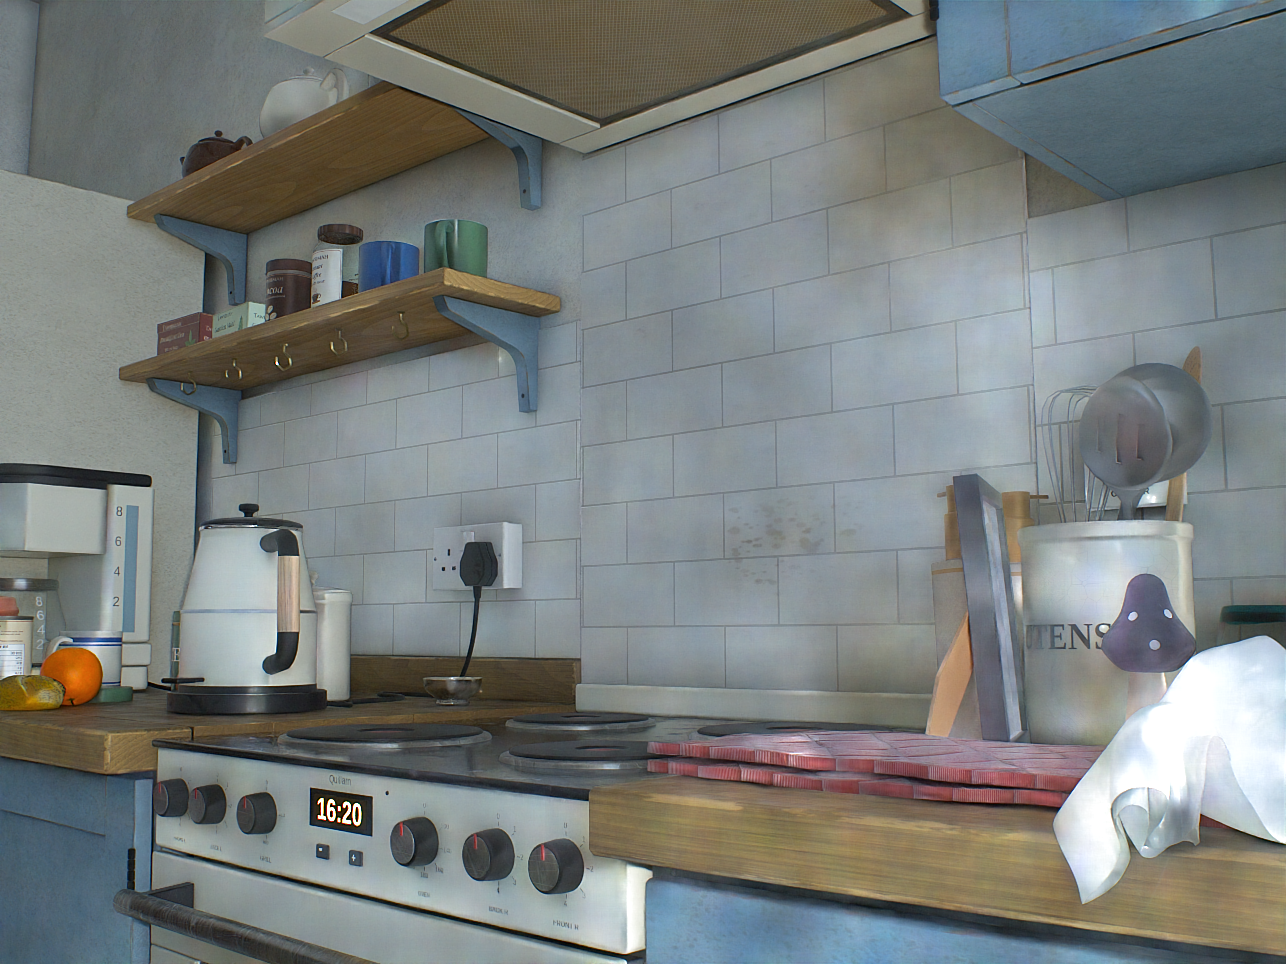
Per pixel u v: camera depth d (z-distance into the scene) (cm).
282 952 93.9
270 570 149.0
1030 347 127.4
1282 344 111.1
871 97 142.3
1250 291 113.3
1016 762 70.8
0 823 145.6
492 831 87.7
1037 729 98.6
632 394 163.2
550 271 176.6
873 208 141.0
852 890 64.5
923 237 136.5
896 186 139.3
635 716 141.0
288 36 136.8
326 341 190.5
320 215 216.3
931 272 135.5
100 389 220.6
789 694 139.8
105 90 279.0
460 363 186.7
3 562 206.2
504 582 171.9
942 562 103.5
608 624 162.9
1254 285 113.1
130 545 196.4
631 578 160.9
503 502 178.1
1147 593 83.3
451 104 155.5
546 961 84.1
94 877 128.8
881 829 63.6
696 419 155.8
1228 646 57.7
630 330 164.4
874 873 63.6
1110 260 122.4
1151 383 90.8
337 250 190.2
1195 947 58.5
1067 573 96.9
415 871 94.5
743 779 79.0
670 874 79.9
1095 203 124.0
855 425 140.5
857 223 142.3
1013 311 128.8
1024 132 106.2
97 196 222.7
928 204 136.4
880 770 71.7
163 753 120.9
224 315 209.1
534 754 98.0
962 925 64.8
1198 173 115.5
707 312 156.0
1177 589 95.9
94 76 283.7
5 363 208.8
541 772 92.8
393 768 96.4
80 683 158.2
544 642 170.4
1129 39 89.7
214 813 111.7
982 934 63.4
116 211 225.1
